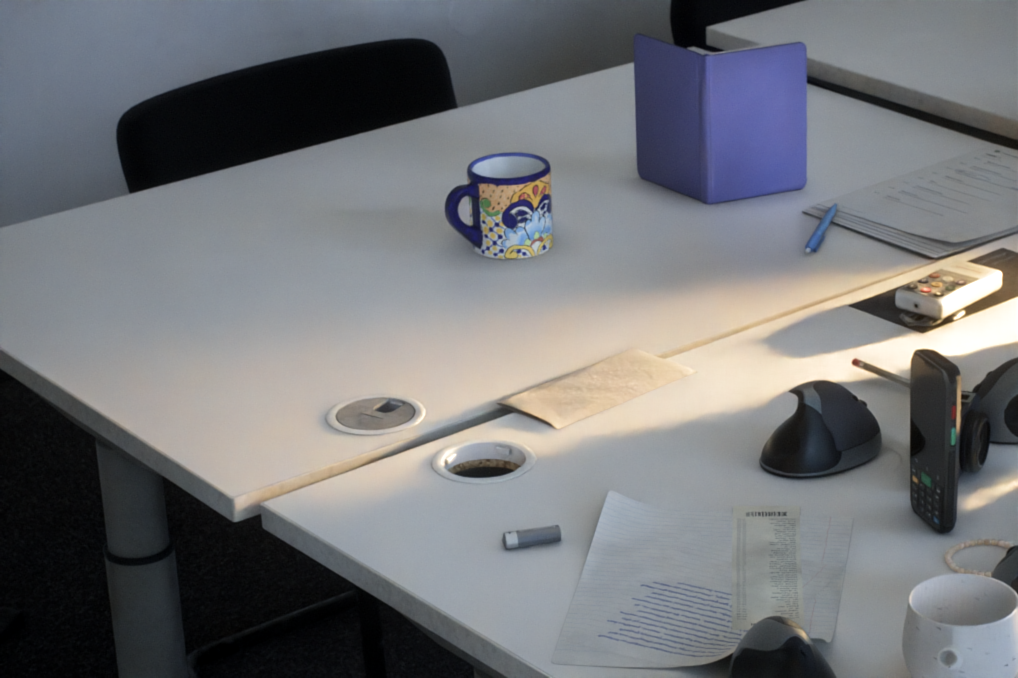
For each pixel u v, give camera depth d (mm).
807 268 2911
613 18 5069
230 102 3350
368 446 2539
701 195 3112
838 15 3703
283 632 3666
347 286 2917
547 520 2363
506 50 4945
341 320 2829
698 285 2878
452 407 2613
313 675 3581
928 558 2269
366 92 3452
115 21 4455
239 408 2631
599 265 2944
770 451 2434
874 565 2261
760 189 3122
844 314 2767
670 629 2172
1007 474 2410
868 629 2162
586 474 2445
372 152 3327
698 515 2359
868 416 2447
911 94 3391
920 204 3061
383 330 2799
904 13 3698
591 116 3422
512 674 2155
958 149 3248
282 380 2690
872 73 3455
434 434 2567
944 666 1979
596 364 2669
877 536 2310
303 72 3412
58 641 3696
